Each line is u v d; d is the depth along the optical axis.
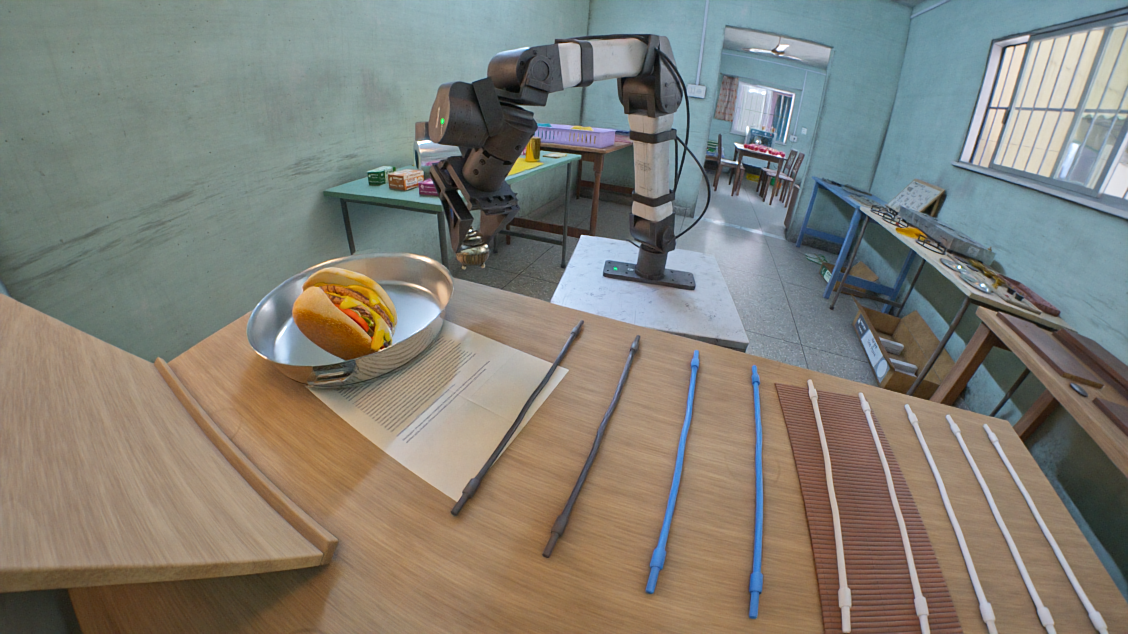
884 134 2.579
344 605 0.189
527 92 0.356
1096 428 0.345
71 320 0.480
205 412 0.290
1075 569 0.152
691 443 0.354
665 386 0.427
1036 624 0.130
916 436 0.346
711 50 2.868
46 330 0.170
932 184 1.840
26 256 0.361
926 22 1.741
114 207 0.545
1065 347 0.617
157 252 0.691
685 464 0.331
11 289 0.338
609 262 0.796
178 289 0.778
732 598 0.217
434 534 0.253
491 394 0.398
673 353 0.484
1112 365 0.455
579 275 0.751
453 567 0.232
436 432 0.344
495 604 0.212
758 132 6.161
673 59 0.464
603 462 0.331
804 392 0.419
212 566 0.120
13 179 0.306
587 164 3.913
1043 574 0.162
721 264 2.730
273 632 0.157
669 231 0.674
